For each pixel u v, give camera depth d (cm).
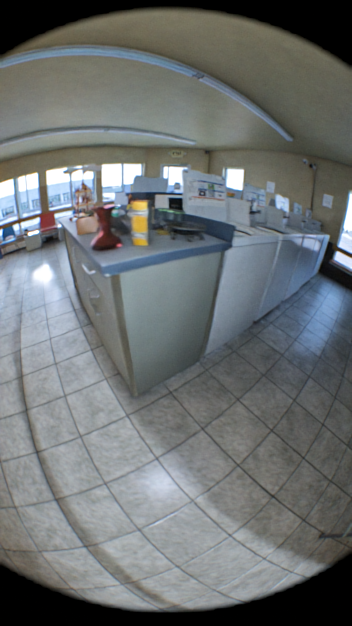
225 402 108.9
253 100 106.3
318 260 273.6
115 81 83.4
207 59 45.2
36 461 63.9
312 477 55.0
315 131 120.0
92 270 84.9
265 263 122.5
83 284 129.6
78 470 66.9
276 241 117.3
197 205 116.6
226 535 37.8
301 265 192.5
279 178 318.0
